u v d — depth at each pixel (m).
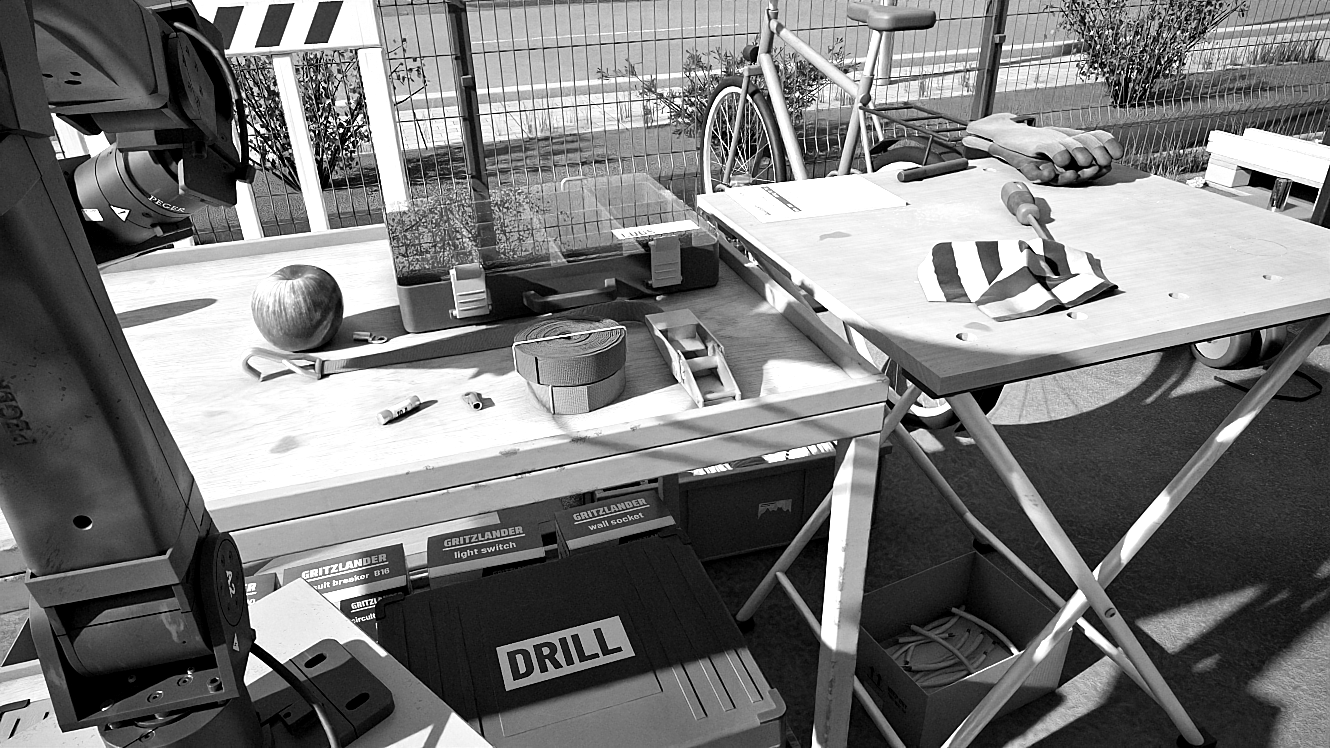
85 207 0.579
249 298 0.961
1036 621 1.457
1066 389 2.333
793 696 1.453
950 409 1.980
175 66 0.482
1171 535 1.791
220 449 0.688
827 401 0.713
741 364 0.792
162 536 0.375
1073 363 0.806
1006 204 1.147
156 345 0.860
